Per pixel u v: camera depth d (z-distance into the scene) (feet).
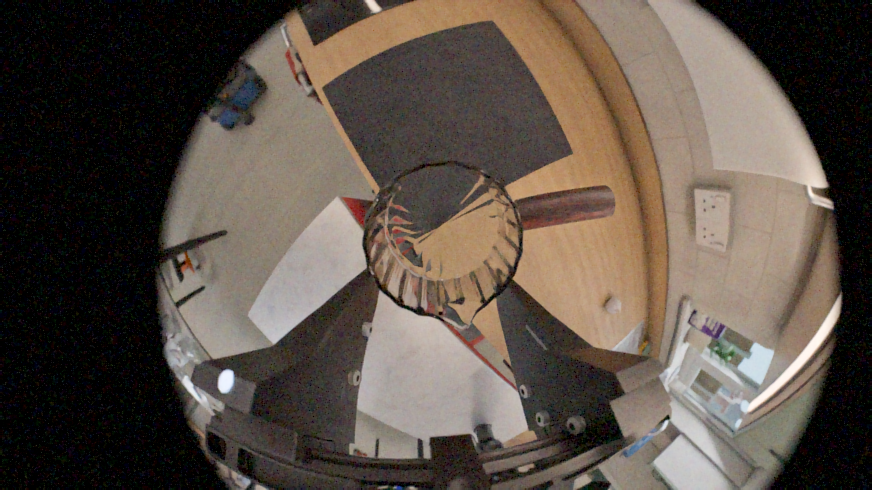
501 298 0.316
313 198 2.663
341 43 0.383
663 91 0.649
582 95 1.007
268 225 2.352
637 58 0.585
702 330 1.508
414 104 0.767
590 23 0.537
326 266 0.892
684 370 2.619
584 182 1.277
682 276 1.508
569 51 0.821
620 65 0.729
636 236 1.663
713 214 0.841
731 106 0.171
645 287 2.027
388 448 5.806
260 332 2.819
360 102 0.648
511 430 2.139
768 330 0.626
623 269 1.746
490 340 1.492
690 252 1.290
